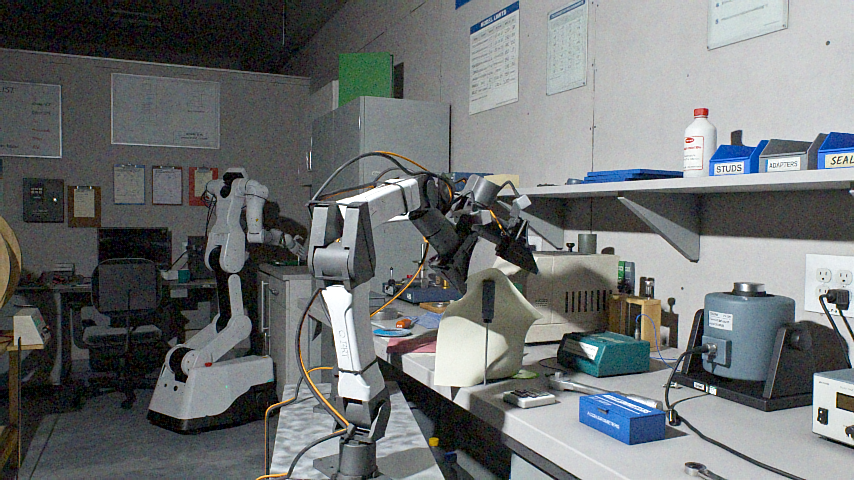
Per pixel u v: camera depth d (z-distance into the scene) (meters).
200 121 5.414
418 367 1.589
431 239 1.278
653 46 1.928
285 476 1.076
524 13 2.572
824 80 1.448
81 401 4.234
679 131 1.836
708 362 1.362
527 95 2.554
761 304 1.283
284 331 3.894
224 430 3.794
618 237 2.072
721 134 1.704
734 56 1.666
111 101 5.142
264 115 5.623
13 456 3.193
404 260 3.082
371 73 3.471
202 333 3.981
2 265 2.788
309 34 5.633
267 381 3.960
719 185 1.339
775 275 1.561
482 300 1.387
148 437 3.662
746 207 1.635
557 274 1.839
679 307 1.839
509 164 2.680
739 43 1.652
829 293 1.382
